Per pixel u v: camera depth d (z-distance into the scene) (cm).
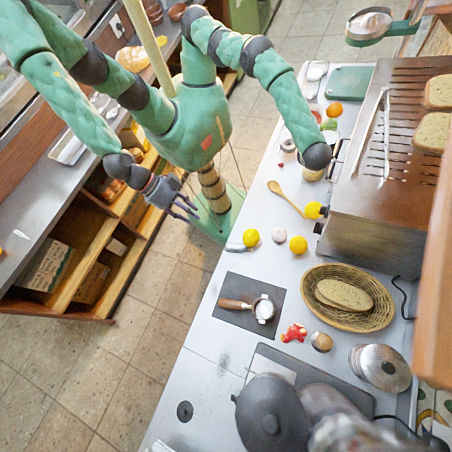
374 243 61.4
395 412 63.7
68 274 150.8
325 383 64.7
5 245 118.4
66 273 151.5
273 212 94.0
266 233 91.1
